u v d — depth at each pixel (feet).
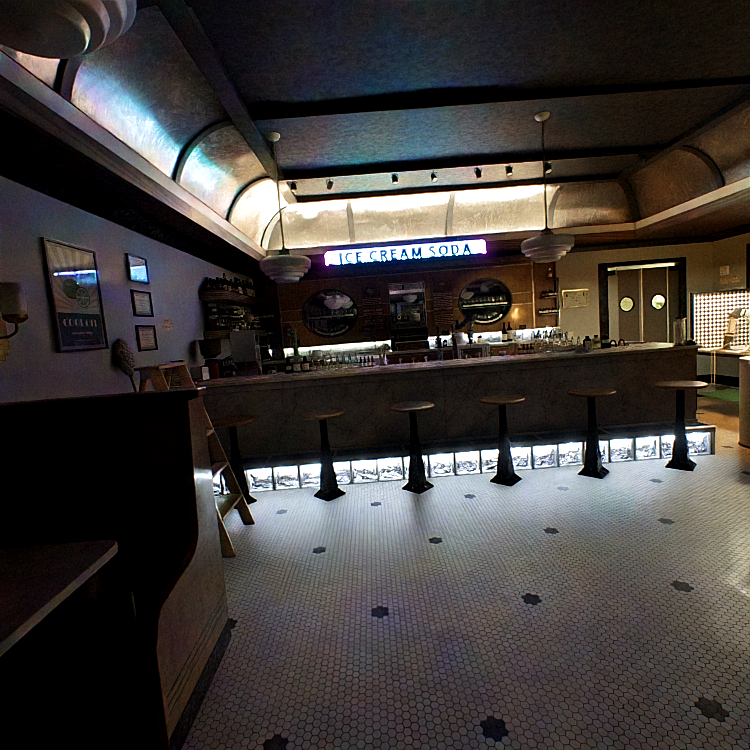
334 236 20.874
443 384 12.536
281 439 12.620
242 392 12.467
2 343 7.000
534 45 9.361
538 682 5.083
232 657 5.869
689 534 8.077
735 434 13.856
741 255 20.529
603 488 10.469
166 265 13.106
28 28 3.167
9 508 5.565
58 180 8.213
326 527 9.551
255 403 12.504
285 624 6.454
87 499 5.563
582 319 22.418
